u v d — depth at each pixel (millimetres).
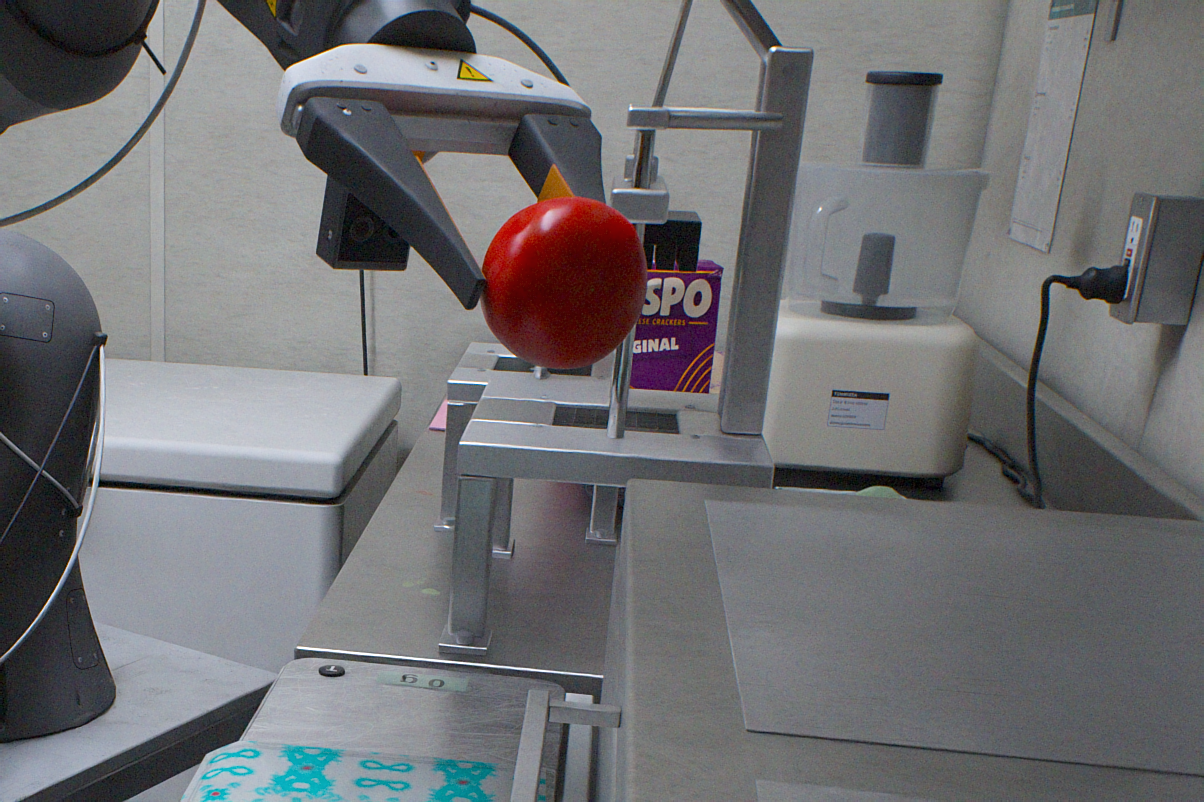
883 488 1289
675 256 1129
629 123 1063
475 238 2413
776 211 1114
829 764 607
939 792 586
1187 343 1383
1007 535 926
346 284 2474
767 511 960
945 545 901
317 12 727
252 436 1998
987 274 2143
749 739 627
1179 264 1368
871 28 2214
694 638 739
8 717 1460
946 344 1625
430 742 952
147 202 2486
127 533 2007
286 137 2412
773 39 1104
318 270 2474
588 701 1074
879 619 771
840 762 609
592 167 696
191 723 1533
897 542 904
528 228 606
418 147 712
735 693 674
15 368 1372
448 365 2488
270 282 2494
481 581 1153
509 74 720
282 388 2306
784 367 1659
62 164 2490
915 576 842
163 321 2546
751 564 853
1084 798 585
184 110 2426
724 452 1116
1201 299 1360
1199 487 1323
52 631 1478
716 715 650
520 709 1007
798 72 1081
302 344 2520
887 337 1633
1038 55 1986
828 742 627
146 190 2480
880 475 1733
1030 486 1707
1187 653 739
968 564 866
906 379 1639
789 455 1685
